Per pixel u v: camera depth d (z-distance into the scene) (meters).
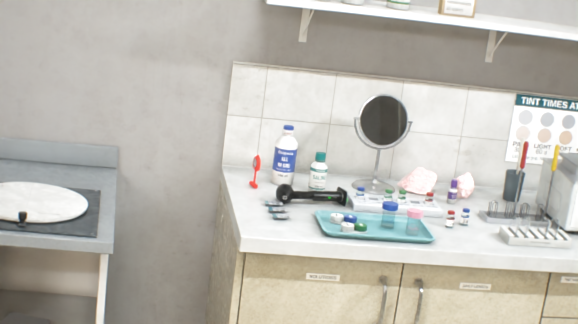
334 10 2.997
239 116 3.234
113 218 2.784
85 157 3.186
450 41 3.272
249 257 2.746
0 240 2.576
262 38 3.194
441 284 2.838
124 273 3.326
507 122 3.353
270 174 3.242
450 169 3.368
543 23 3.251
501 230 2.933
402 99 3.288
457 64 3.294
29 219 2.643
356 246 2.734
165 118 3.217
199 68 3.192
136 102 3.193
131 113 3.199
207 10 3.150
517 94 3.331
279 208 2.909
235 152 3.261
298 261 2.767
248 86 3.214
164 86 3.192
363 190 3.043
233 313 2.781
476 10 3.258
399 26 3.239
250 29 3.182
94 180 3.070
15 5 3.070
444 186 3.354
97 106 3.180
